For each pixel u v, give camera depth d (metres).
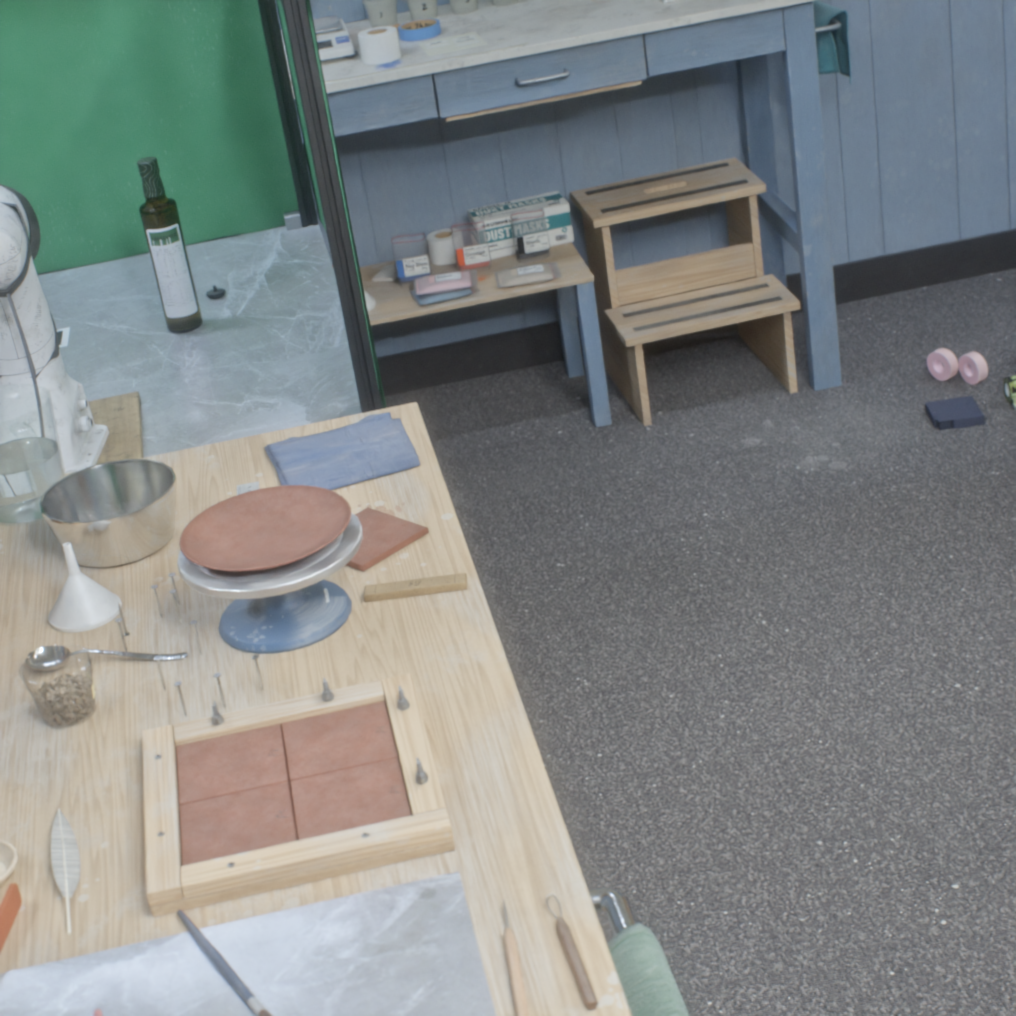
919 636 3.591
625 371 4.598
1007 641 3.535
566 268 4.461
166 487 2.450
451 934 1.690
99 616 2.259
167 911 1.771
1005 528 3.886
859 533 3.952
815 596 3.765
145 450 3.001
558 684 3.625
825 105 4.770
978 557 3.804
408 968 1.659
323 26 4.261
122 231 3.792
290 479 2.506
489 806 1.845
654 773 3.339
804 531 3.991
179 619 2.235
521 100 4.160
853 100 4.776
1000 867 2.998
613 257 4.845
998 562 3.777
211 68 3.694
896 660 3.533
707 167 4.680
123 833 1.893
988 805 3.133
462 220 4.744
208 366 3.262
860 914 2.950
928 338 4.724
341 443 2.580
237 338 3.353
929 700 3.410
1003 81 4.818
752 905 3.004
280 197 3.822
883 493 4.083
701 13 4.114
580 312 4.432
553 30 4.164
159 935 1.748
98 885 1.826
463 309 4.839
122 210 3.777
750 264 4.614
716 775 3.309
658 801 3.269
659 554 3.995
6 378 2.929
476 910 1.715
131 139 3.723
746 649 3.637
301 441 2.604
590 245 4.674
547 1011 1.590
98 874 1.841
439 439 4.625
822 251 4.414
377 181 4.670
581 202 4.594
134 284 3.669
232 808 1.867
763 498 4.139
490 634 2.118
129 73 3.669
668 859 3.131
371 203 4.690
